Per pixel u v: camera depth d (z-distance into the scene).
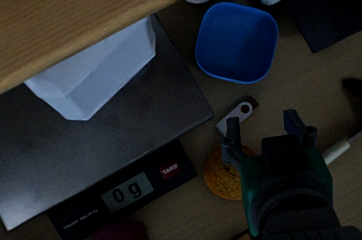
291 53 0.819
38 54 0.381
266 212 0.481
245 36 0.818
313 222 0.463
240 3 0.830
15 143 0.767
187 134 0.806
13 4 0.386
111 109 0.771
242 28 0.818
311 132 0.585
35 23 0.384
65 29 0.383
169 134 0.766
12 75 0.380
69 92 0.602
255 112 0.809
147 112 0.770
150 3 0.386
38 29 0.384
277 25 0.825
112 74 0.689
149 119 0.769
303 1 0.782
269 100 0.811
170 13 0.829
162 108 0.771
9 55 0.381
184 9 0.830
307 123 0.806
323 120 0.806
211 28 0.816
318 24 0.778
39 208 0.755
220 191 0.771
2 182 0.760
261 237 0.478
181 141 0.805
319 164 0.516
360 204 0.791
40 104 0.773
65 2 0.386
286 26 0.825
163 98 0.773
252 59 0.813
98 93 0.705
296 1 0.782
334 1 0.782
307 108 0.809
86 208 0.770
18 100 0.774
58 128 0.769
